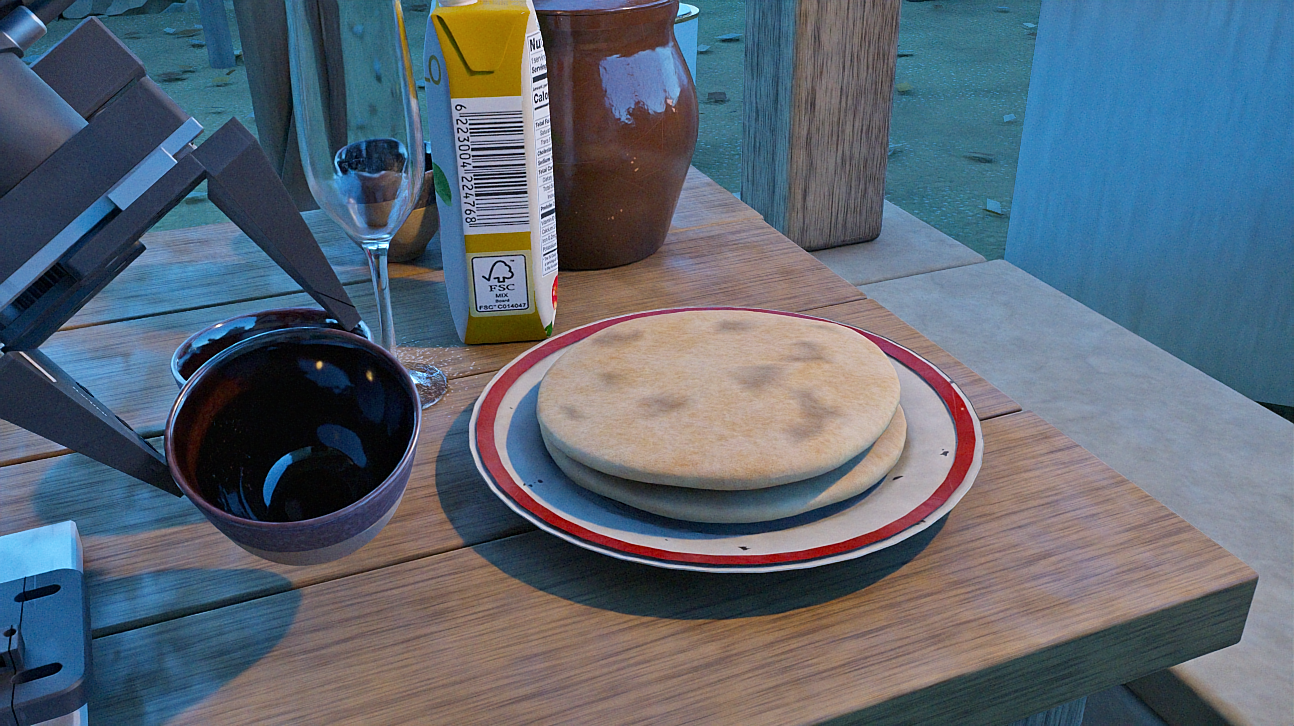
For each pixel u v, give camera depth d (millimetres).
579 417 526
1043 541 510
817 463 486
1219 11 1699
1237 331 1892
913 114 3897
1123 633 469
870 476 514
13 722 393
